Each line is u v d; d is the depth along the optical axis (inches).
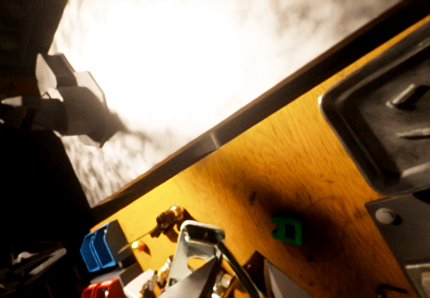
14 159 139.28
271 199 16.45
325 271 15.30
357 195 13.19
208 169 19.27
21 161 148.28
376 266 13.43
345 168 13.24
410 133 10.51
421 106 10.41
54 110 22.62
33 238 162.95
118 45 21.05
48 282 89.39
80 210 124.42
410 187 10.55
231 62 14.90
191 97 17.45
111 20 20.85
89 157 29.09
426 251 11.58
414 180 10.72
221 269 20.79
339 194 13.74
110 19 20.90
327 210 14.35
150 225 26.14
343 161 13.22
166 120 19.56
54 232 158.98
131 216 28.11
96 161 28.26
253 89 14.44
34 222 166.94
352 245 13.95
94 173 29.25
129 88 21.49
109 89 23.37
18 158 140.62
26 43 69.35
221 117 16.28
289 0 12.18
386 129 11.33
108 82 23.20
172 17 16.84
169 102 18.90
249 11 13.52
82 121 24.13
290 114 14.37
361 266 13.91
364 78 11.26
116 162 25.64
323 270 15.37
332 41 11.48
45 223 166.53
